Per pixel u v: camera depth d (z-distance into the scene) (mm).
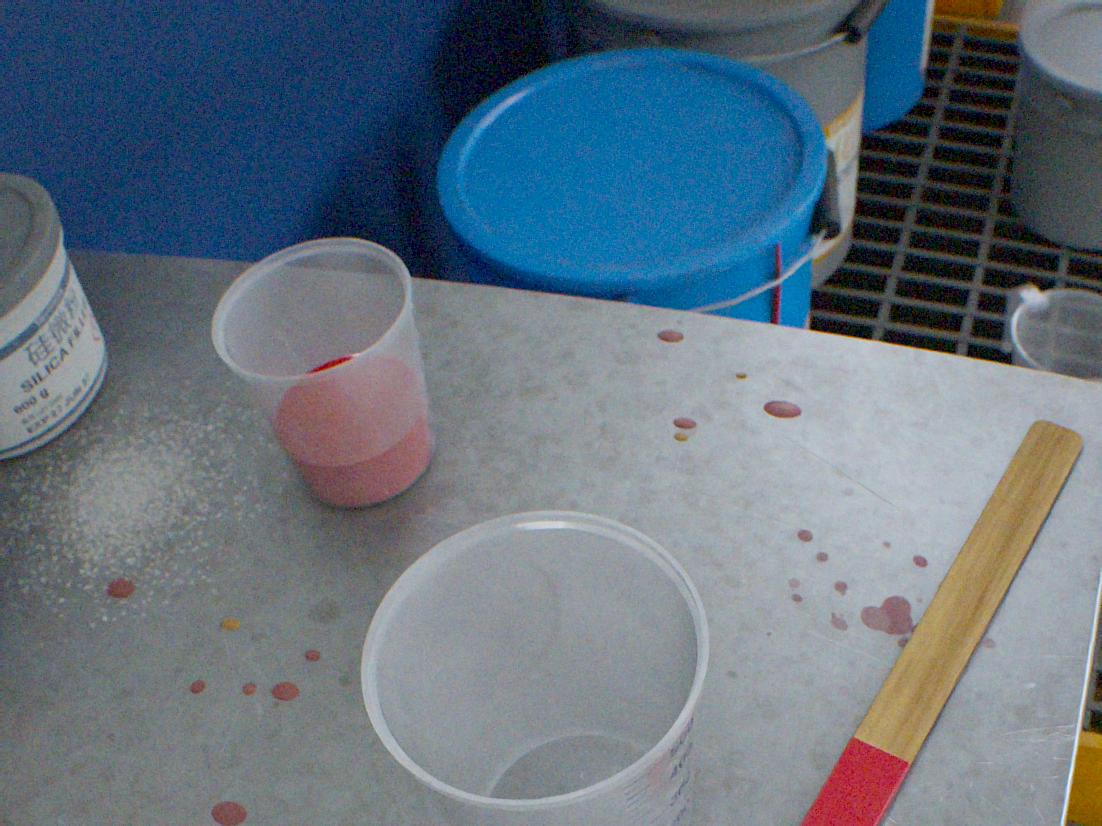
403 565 523
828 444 530
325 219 1082
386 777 481
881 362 548
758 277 973
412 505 536
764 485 524
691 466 531
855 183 1367
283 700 500
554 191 988
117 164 809
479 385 563
